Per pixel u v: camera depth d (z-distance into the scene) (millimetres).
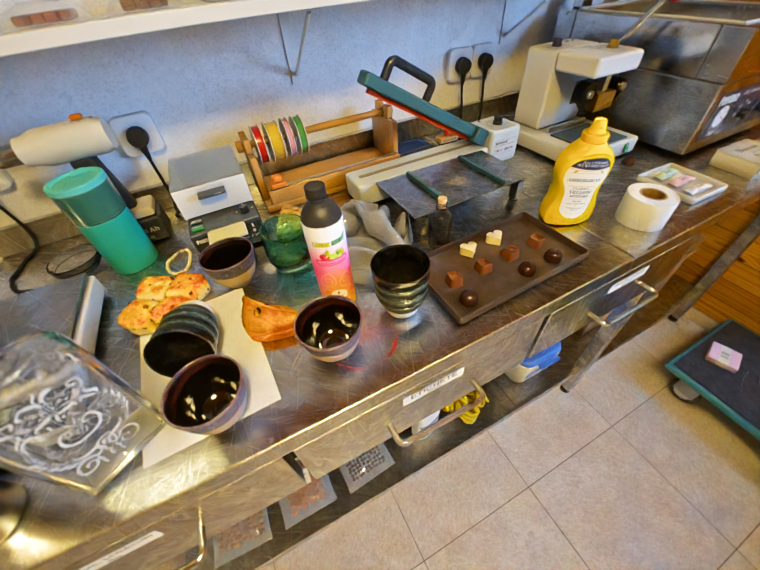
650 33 730
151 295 525
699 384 1126
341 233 410
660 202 563
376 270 457
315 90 791
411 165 728
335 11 709
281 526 891
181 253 647
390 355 447
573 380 1215
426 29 819
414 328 476
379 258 462
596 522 993
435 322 482
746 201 657
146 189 733
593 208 612
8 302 497
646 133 813
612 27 792
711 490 1025
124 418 340
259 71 715
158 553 414
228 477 366
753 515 969
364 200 700
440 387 502
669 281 1424
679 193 655
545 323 551
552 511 1022
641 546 943
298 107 798
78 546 316
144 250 608
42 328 452
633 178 731
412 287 419
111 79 612
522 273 529
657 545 941
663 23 702
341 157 878
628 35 713
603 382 1313
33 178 647
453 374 491
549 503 1038
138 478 356
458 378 514
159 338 433
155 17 420
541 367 1017
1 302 498
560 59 719
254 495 436
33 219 672
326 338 460
